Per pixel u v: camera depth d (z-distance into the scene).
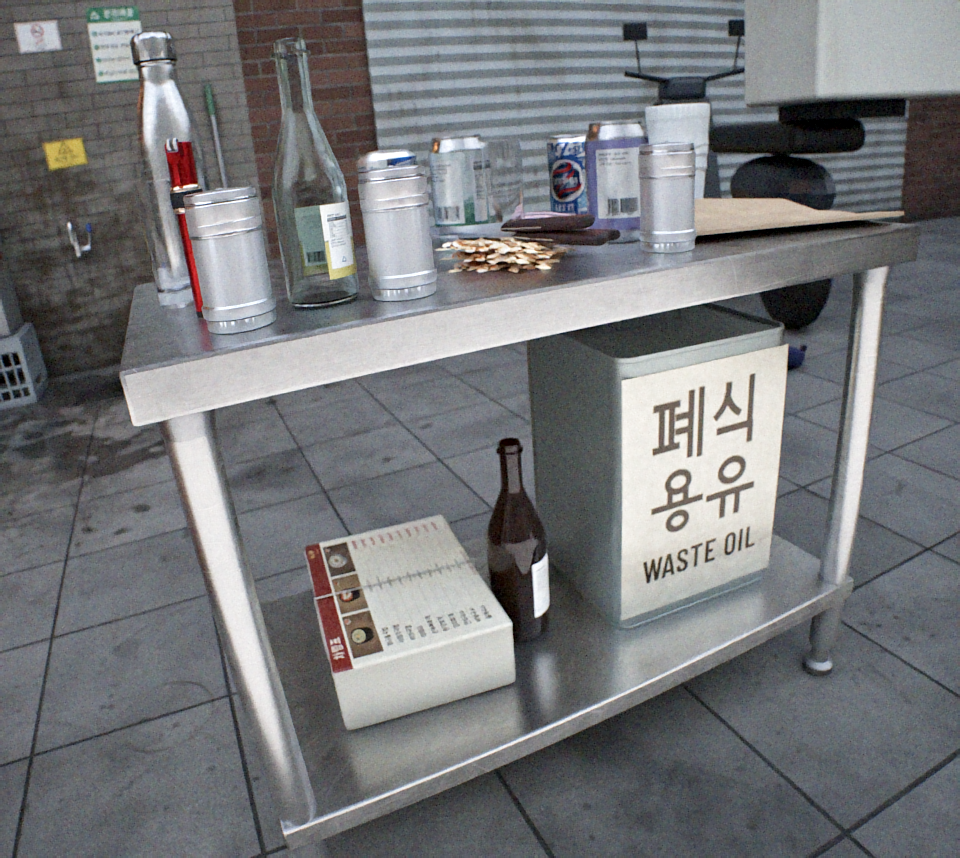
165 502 1.644
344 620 0.763
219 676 1.048
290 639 0.877
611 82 3.551
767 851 0.696
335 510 1.538
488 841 0.748
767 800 0.756
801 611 0.843
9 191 2.601
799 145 2.117
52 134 2.607
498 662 0.749
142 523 1.550
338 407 2.170
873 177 4.599
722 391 0.768
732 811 0.749
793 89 1.891
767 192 2.372
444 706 0.747
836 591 0.865
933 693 0.867
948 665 0.910
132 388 0.426
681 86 3.196
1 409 2.504
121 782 0.855
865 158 4.522
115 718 0.968
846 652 0.964
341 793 0.645
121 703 0.998
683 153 0.596
